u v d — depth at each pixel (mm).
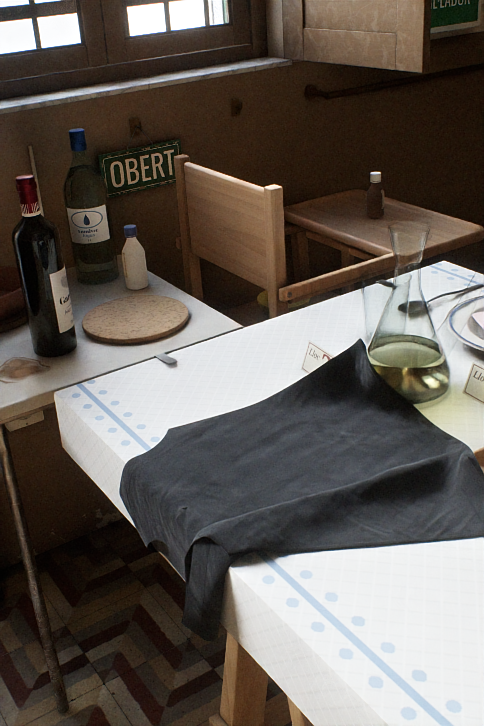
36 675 1738
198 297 1887
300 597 833
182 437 1106
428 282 1522
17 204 1736
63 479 2045
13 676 1740
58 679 1600
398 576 850
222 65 1961
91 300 1634
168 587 1947
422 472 978
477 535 896
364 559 876
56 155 1745
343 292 1926
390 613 806
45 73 1775
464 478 960
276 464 1037
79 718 1635
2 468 1375
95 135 1776
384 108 2181
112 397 1220
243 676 1176
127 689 1690
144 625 1844
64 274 1383
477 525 909
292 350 1316
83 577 1997
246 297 2154
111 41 1828
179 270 2013
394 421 1107
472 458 964
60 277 1372
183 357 1319
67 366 1389
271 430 1107
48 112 1703
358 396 1156
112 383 1258
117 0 1803
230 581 883
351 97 2109
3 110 1653
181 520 952
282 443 1078
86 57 1811
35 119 1694
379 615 804
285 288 1560
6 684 1722
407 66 1685
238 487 1000
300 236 1987
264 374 1252
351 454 1046
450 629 782
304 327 1388
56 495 2050
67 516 2091
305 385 1177
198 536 915
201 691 1674
